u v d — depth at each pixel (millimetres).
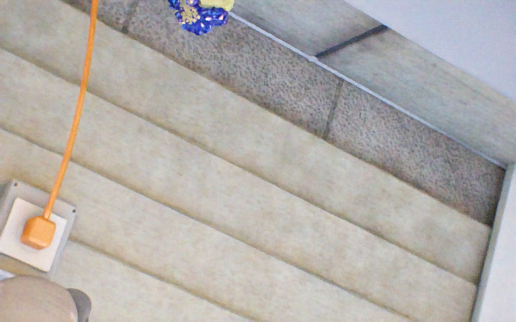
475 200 2265
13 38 1851
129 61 1935
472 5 357
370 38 1992
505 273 2205
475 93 2060
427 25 375
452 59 391
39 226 1718
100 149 1889
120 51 1928
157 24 1992
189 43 2016
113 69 1922
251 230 2001
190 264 1931
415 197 2170
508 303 2197
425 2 363
